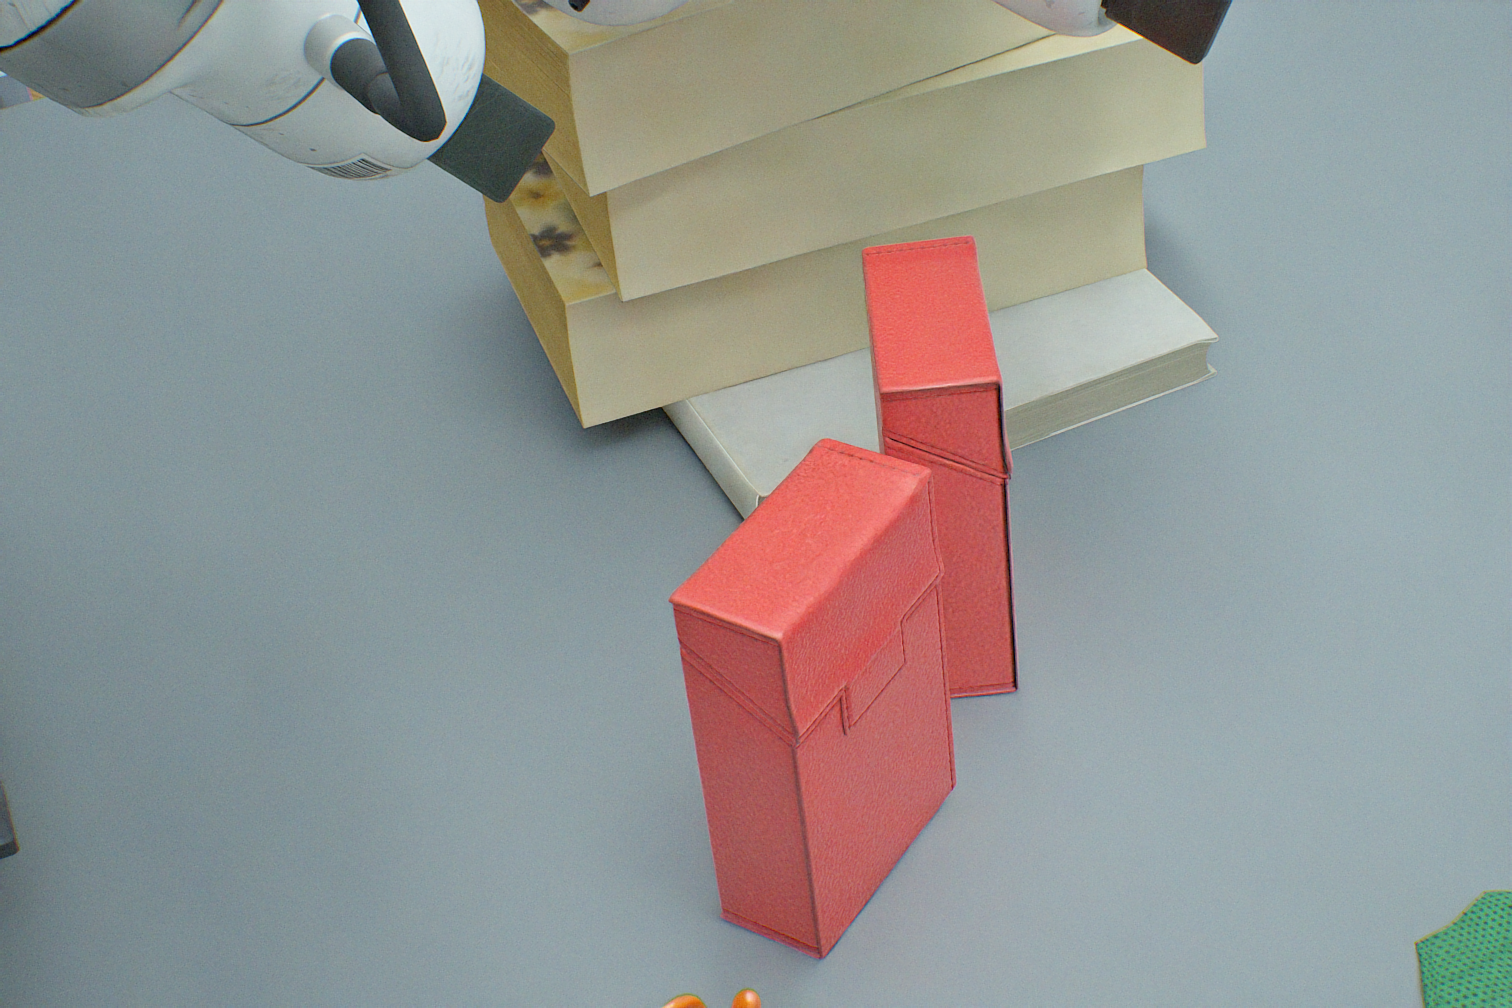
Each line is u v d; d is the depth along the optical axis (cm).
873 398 69.8
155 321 79.3
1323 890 55.6
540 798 60.3
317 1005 55.6
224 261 81.8
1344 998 53.1
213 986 56.4
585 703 62.9
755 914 55.8
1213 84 85.2
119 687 65.0
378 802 60.7
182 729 63.5
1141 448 69.2
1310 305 74.0
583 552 67.8
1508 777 57.9
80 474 72.9
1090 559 65.6
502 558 67.9
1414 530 65.3
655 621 65.2
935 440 57.1
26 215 85.5
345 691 64.1
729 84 65.1
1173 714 60.6
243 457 72.8
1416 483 66.9
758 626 50.0
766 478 67.3
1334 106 83.3
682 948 56.0
